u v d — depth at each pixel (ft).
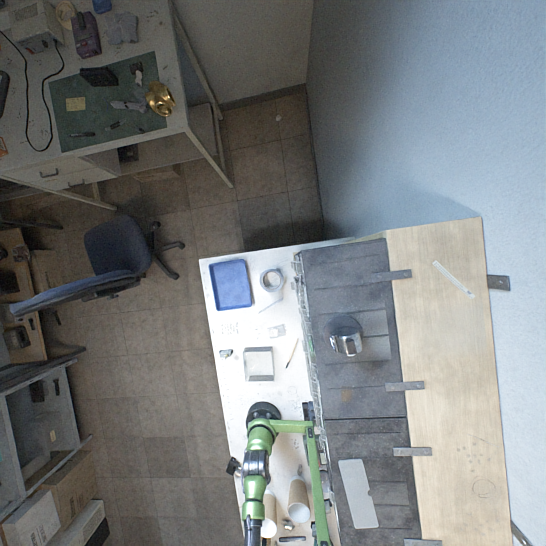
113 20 2.720
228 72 4.187
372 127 1.928
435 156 1.226
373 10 1.646
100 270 4.225
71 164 3.335
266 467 2.182
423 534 1.122
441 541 1.104
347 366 1.113
